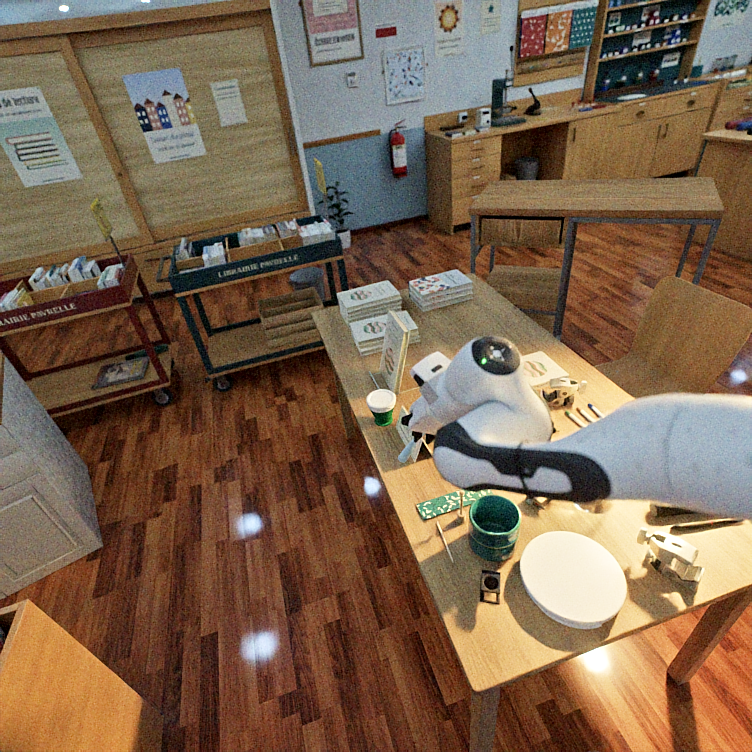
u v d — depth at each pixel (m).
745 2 4.856
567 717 1.367
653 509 1.033
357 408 1.477
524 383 0.622
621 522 1.037
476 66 4.446
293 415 2.665
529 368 1.503
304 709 1.463
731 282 3.268
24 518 1.812
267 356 2.818
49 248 3.790
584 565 0.926
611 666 1.458
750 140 3.258
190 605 1.794
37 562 1.929
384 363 1.560
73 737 1.036
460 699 1.434
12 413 1.781
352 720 1.424
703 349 1.676
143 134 3.580
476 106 4.653
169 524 2.130
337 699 1.474
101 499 2.310
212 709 1.495
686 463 0.389
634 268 3.622
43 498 1.824
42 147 3.411
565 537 0.985
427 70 4.345
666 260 3.665
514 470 0.521
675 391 1.774
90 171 3.575
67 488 1.982
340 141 4.463
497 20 4.277
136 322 2.504
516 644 0.860
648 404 0.446
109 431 2.752
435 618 1.642
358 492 2.151
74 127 3.400
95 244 3.861
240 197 4.035
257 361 2.817
